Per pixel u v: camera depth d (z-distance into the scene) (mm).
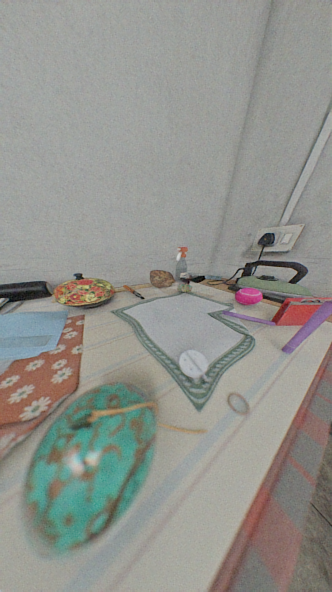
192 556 65
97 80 285
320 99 352
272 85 412
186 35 319
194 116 405
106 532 52
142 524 72
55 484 54
